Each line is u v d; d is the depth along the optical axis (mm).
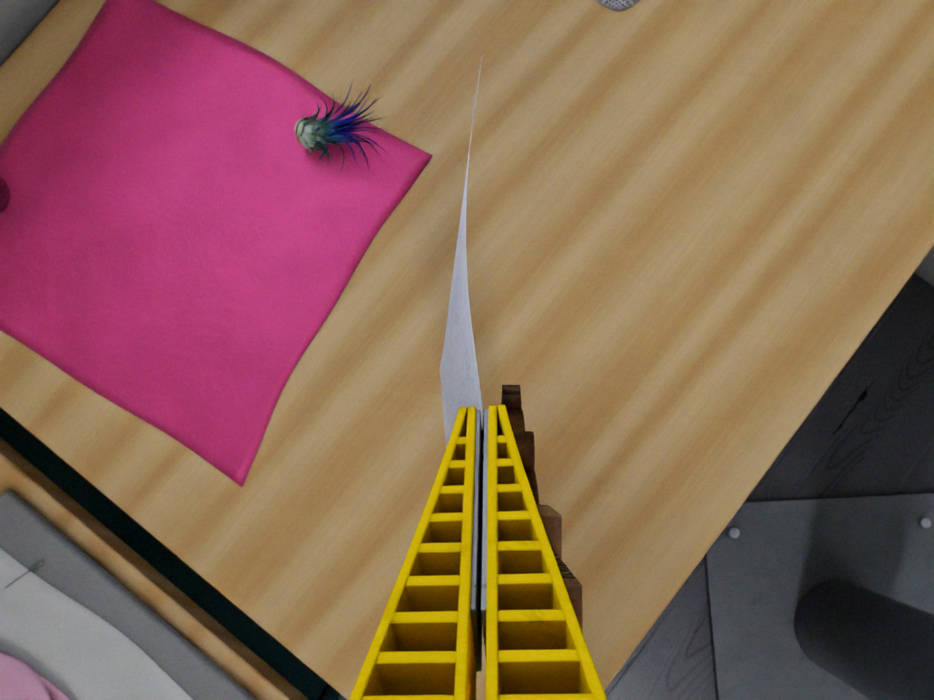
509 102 640
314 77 643
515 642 138
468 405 255
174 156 635
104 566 646
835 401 1406
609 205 629
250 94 641
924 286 1429
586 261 624
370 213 628
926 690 967
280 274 623
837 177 631
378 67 644
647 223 627
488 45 646
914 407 1404
